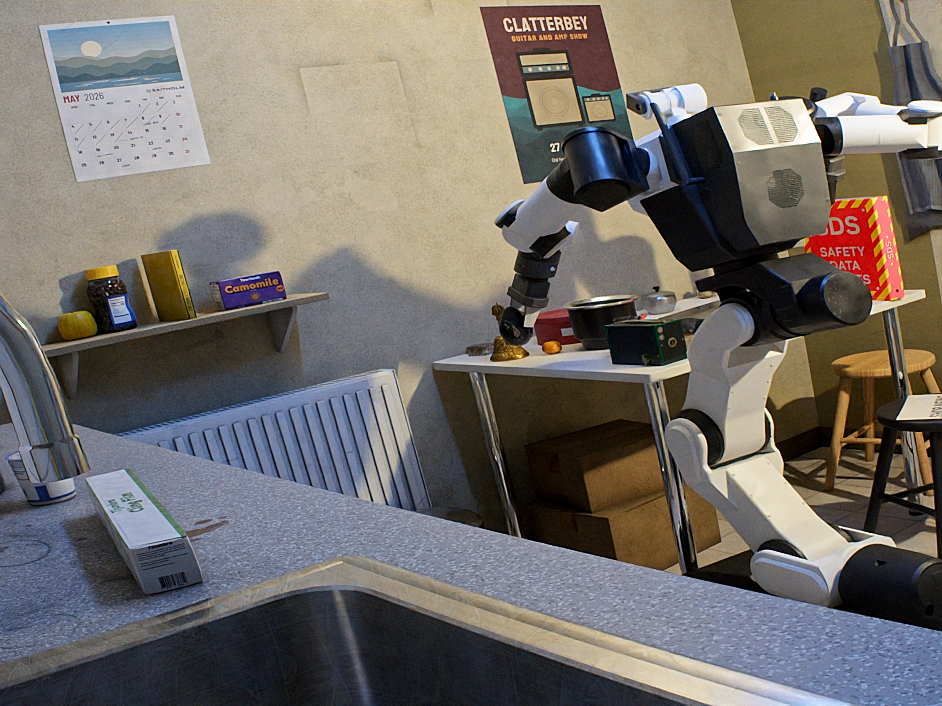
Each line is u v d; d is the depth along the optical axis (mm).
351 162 2589
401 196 2671
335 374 2587
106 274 2190
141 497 953
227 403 2435
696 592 657
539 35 2895
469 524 2375
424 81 2695
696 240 1878
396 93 2651
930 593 1740
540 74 2900
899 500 2504
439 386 2754
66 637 730
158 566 800
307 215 2530
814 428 3611
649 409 2249
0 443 1600
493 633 640
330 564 811
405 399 2699
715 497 2116
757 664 544
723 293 1988
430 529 872
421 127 2696
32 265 2177
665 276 3186
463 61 2759
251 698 743
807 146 1812
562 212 1932
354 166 2594
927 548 2575
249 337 2460
